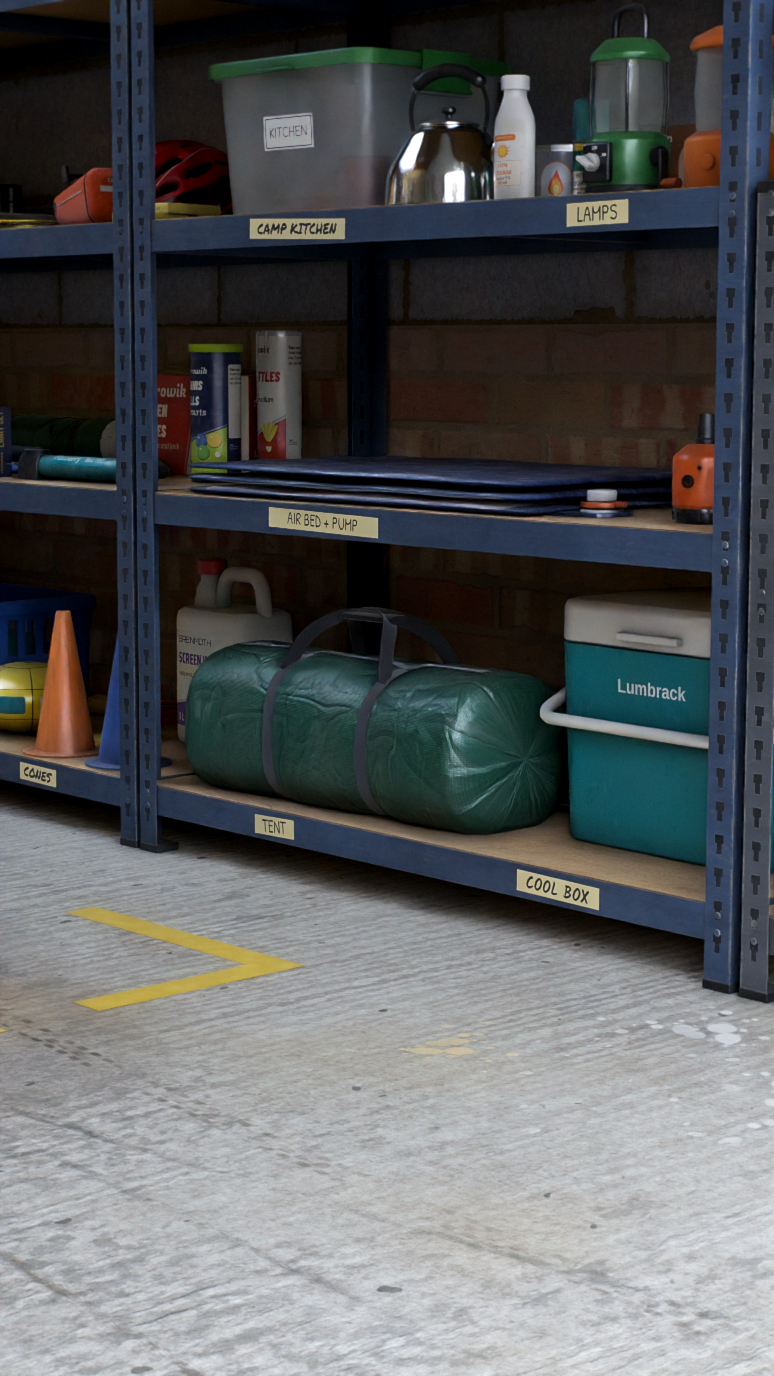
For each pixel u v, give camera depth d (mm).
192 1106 2380
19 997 2778
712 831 2793
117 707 3702
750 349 2706
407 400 3758
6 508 3777
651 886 2894
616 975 2881
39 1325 1846
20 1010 2724
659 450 3397
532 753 3208
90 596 4272
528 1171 2194
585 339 3479
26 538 4539
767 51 2674
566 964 2932
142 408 3499
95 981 2849
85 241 3566
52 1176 2178
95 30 4051
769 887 2740
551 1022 2680
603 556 2880
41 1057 2543
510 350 3588
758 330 2680
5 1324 1848
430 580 3757
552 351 3527
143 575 3532
